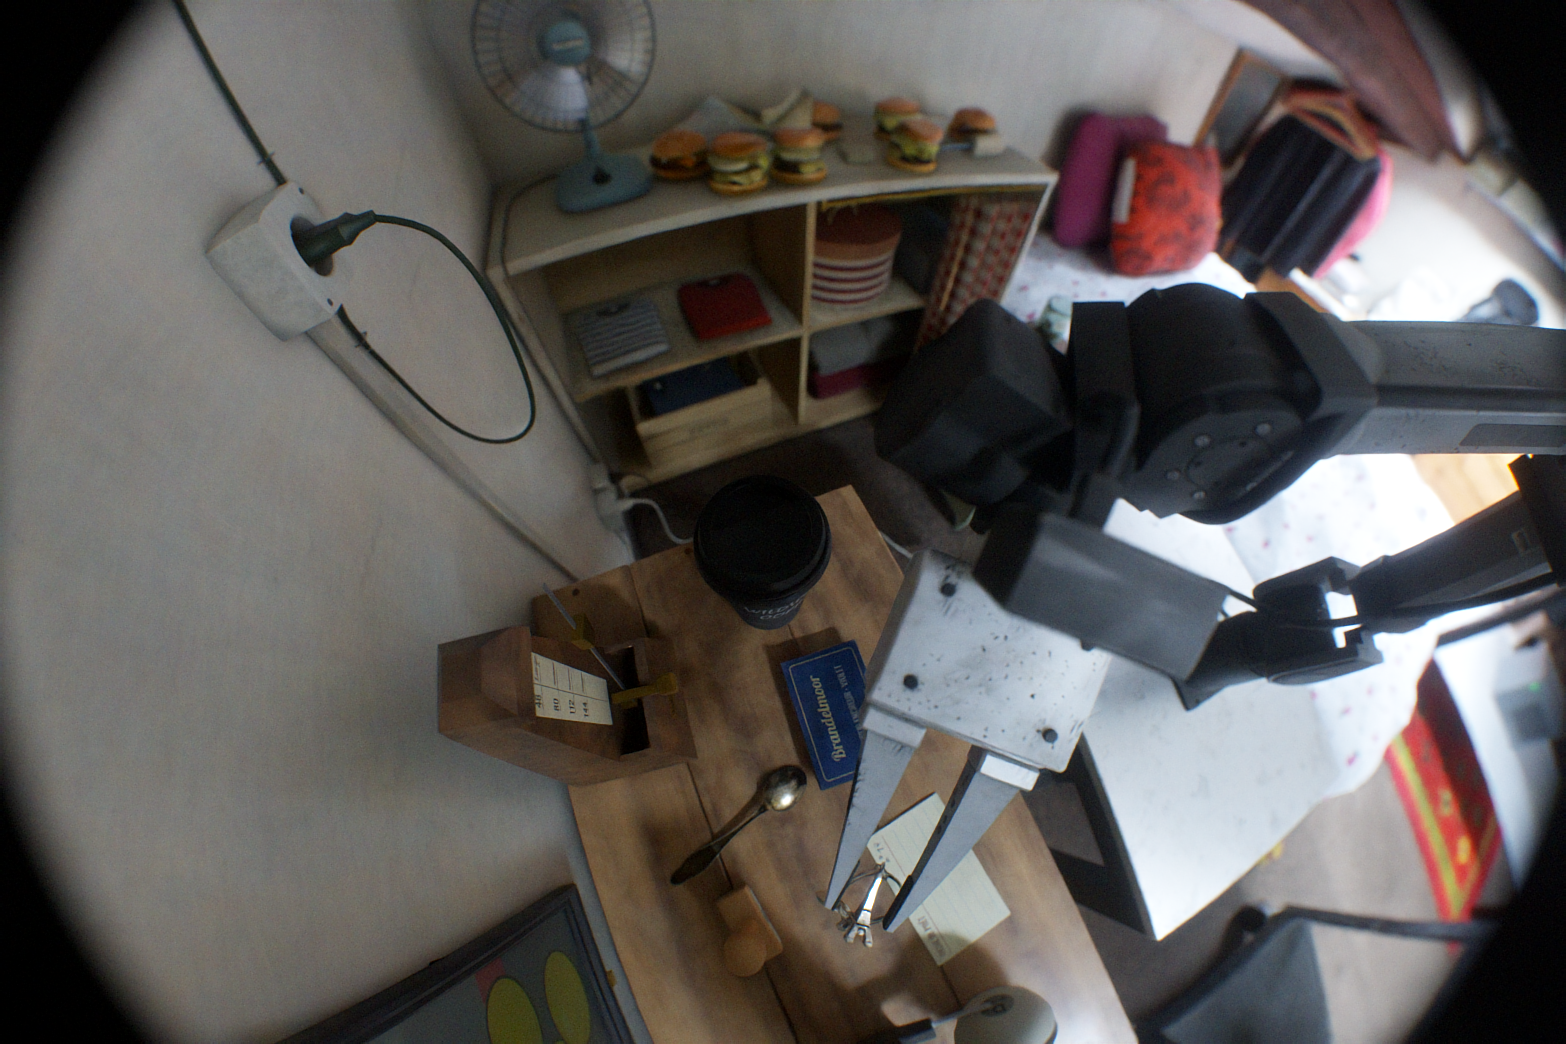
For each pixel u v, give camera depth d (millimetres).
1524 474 85
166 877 57
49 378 53
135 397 90
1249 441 103
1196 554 418
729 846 316
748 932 241
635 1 588
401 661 224
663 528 1265
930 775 341
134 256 85
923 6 729
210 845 78
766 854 314
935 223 1129
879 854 310
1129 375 134
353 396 245
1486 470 949
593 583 427
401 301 336
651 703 304
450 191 517
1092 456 136
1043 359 150
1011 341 143
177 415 111
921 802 329
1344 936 579
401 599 244
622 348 982
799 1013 252
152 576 90
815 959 273
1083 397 139
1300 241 1234
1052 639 169
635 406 1379
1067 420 140
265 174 165
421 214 407
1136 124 1040
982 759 179
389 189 335
